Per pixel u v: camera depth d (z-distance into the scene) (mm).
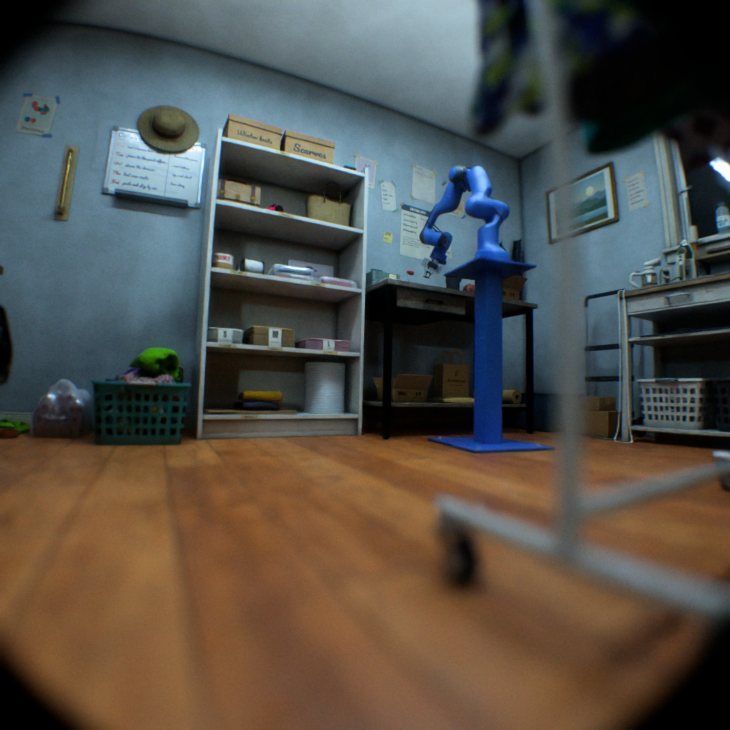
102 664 333
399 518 839
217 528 740
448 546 558
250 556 621
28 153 1973
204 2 2054
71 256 2068
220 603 473
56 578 487
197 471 1229
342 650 391
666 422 2078
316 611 467
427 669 362
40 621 382
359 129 2903
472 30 2240
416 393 2495
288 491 1034
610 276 2832
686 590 294
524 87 576
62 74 2046
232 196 2206
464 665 367
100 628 391
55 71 2027
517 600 494
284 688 330
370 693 328
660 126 701
